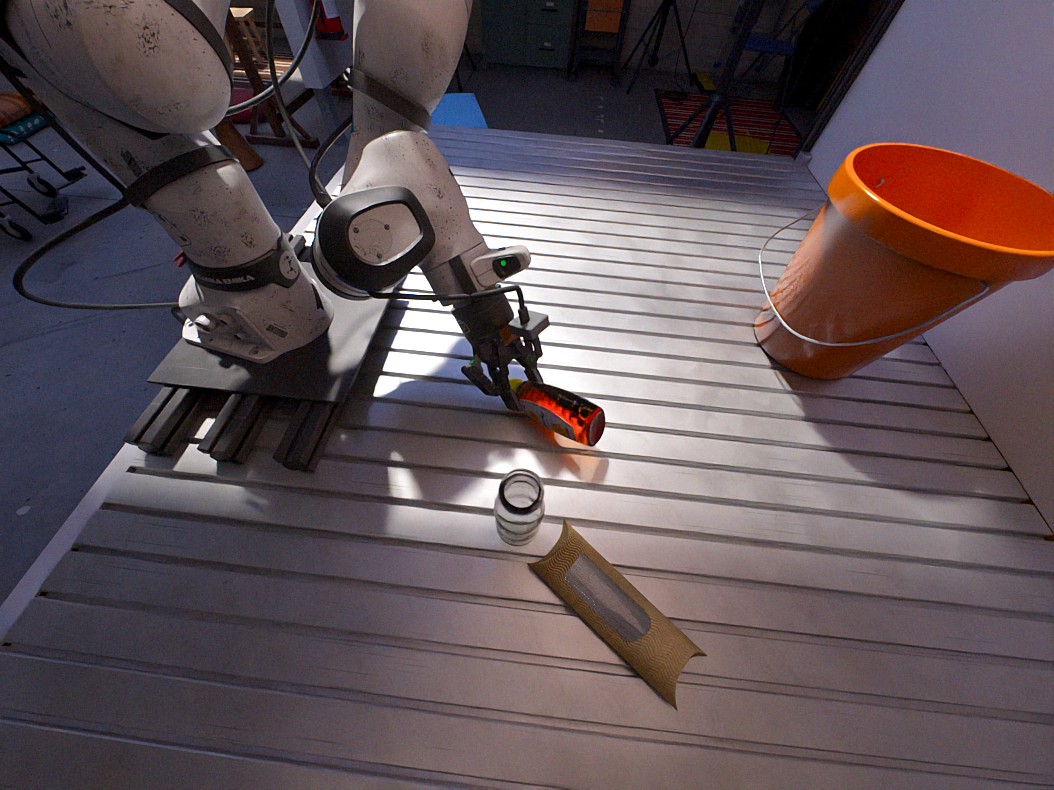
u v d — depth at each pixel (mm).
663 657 367
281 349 540
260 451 521
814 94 3147
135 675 369
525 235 813
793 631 414
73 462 1240
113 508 469
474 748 350
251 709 359
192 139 385
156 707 356
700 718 369
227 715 355
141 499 466
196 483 480
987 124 614
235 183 401
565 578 410
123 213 2038
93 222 365
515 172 967
